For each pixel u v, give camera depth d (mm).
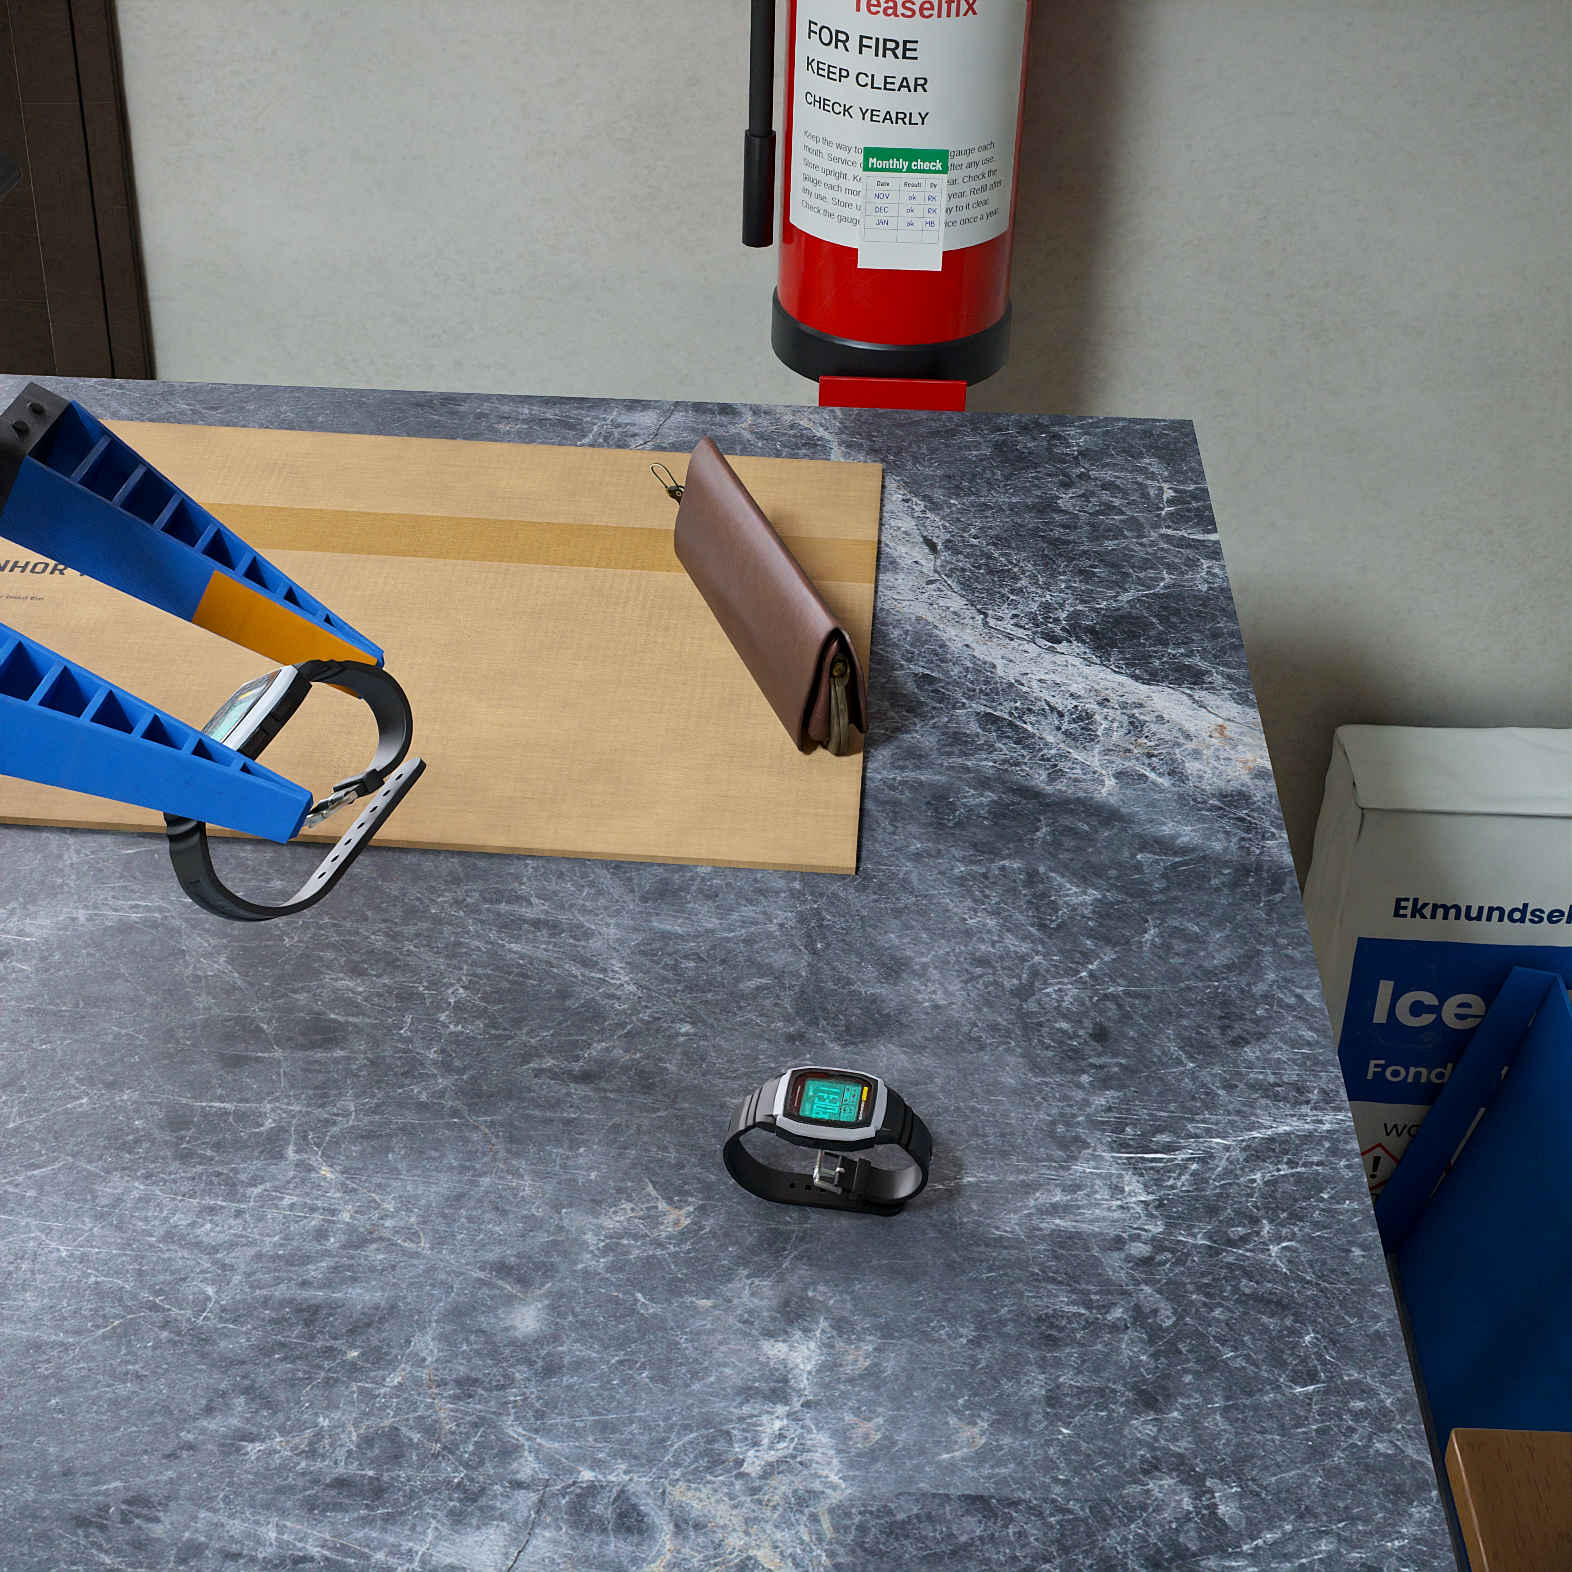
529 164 1790
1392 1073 2012
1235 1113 1100
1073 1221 1045
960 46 1573
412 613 1400
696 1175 1060
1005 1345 990
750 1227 1037
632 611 1408
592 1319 994
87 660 1353
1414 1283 2043
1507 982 1942
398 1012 1138
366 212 1811
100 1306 993
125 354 1857
